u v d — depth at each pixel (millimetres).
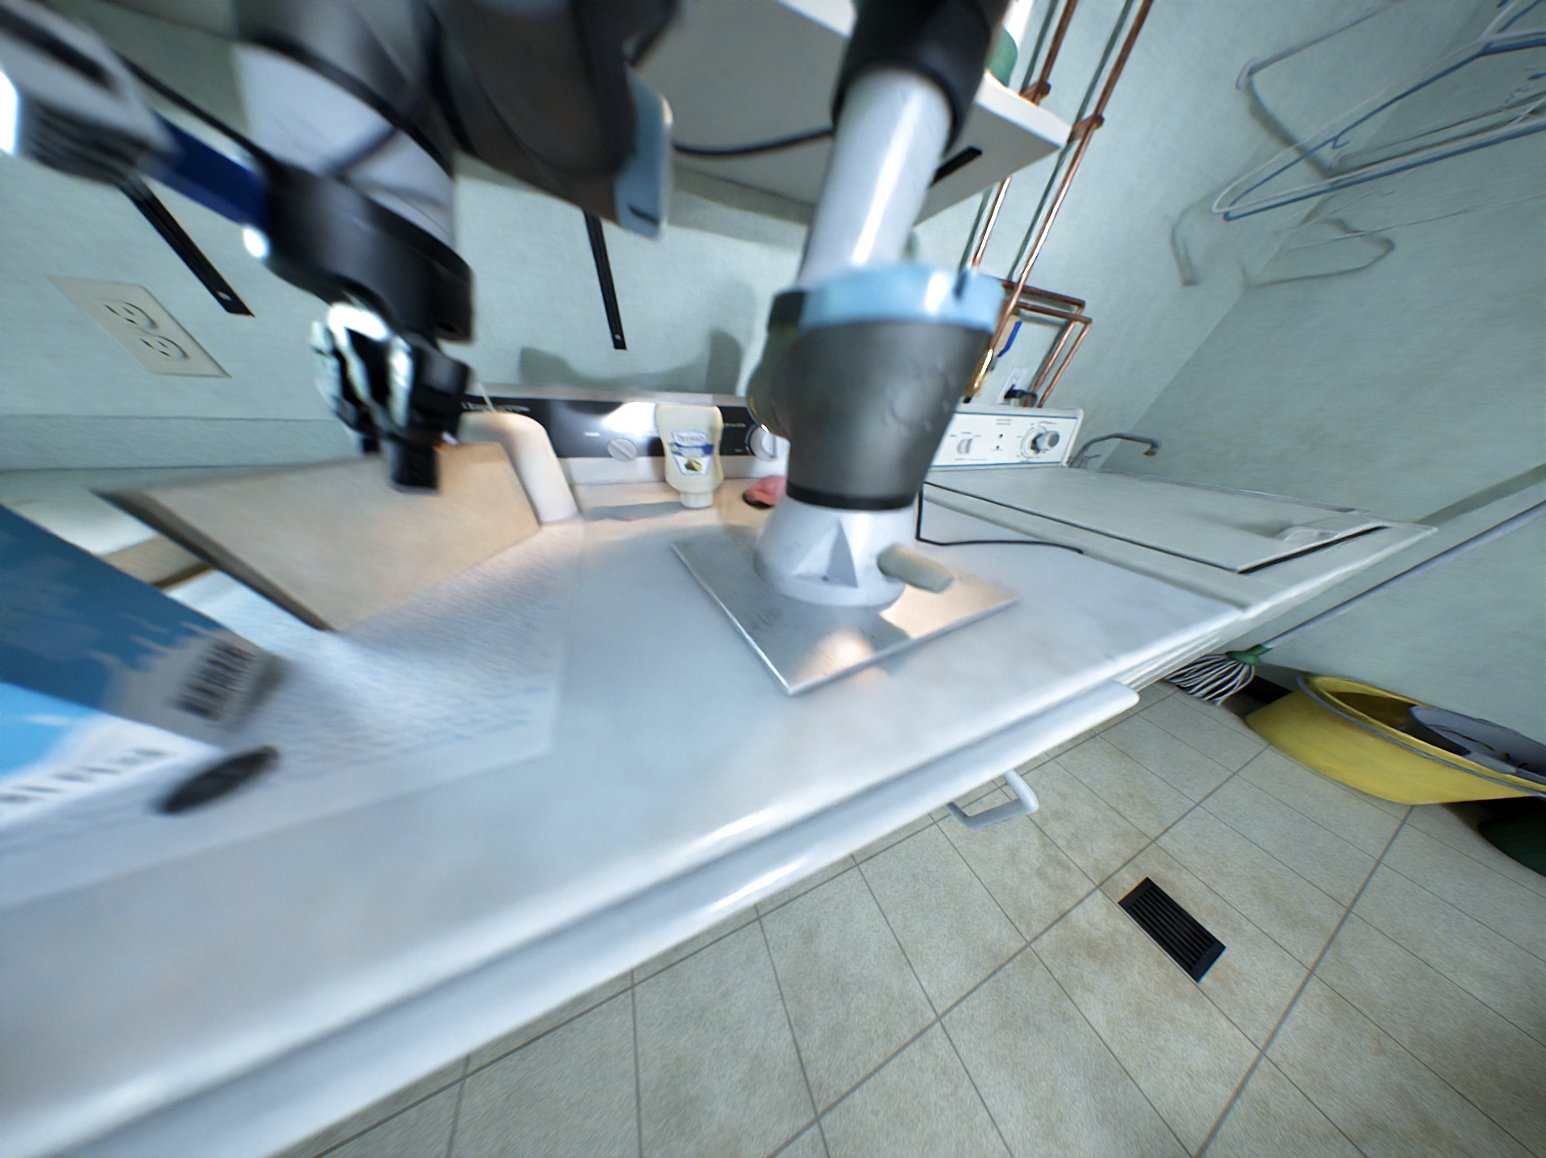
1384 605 915
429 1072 102
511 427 285
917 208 195
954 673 176
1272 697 1124
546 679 160
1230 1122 454
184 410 451
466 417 278
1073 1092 468
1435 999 561
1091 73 542
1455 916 658
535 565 261
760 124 378
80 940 81
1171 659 337
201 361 426
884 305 124
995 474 715
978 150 398
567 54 104
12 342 375
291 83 125
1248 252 903
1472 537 762
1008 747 201
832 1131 436
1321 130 596
